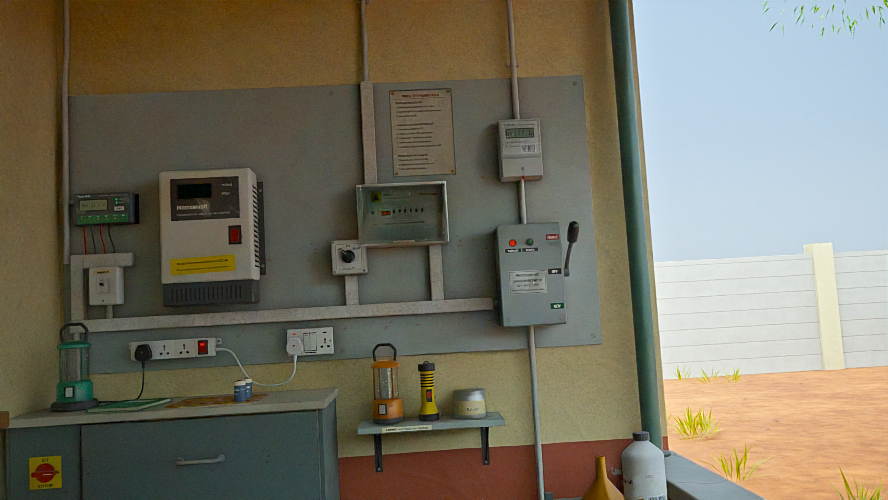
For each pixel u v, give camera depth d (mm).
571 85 2519
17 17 2227
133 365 2373
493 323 2436
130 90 2468
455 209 2464
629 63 2453
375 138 2473
